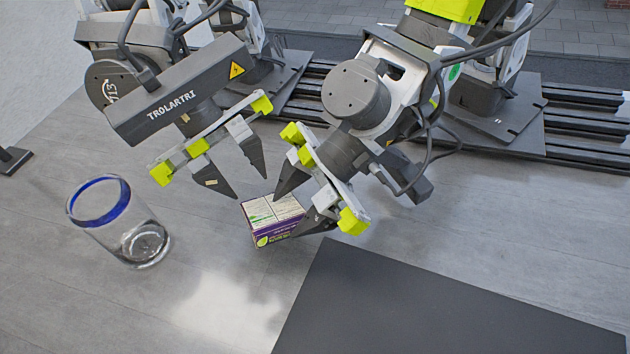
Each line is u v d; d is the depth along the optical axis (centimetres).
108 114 28.1
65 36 119.9
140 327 47.2
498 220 51.4
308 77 77.8
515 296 44.6
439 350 41.3
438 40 35.8
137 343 45.9
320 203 39.5
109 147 70.4
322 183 40.8
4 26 103.2
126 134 28.1
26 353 46.7
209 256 52.8
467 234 50.5
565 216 50.6
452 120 59.9
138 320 47.8
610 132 56.7
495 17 37.8
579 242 48.0
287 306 46.9
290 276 49.4
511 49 48.8
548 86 63.6
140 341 46.1
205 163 42.6
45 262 55.2
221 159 65.0
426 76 34.0
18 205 63.3
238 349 44.2
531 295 44.4
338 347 42.7
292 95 73.2
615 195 51.9
